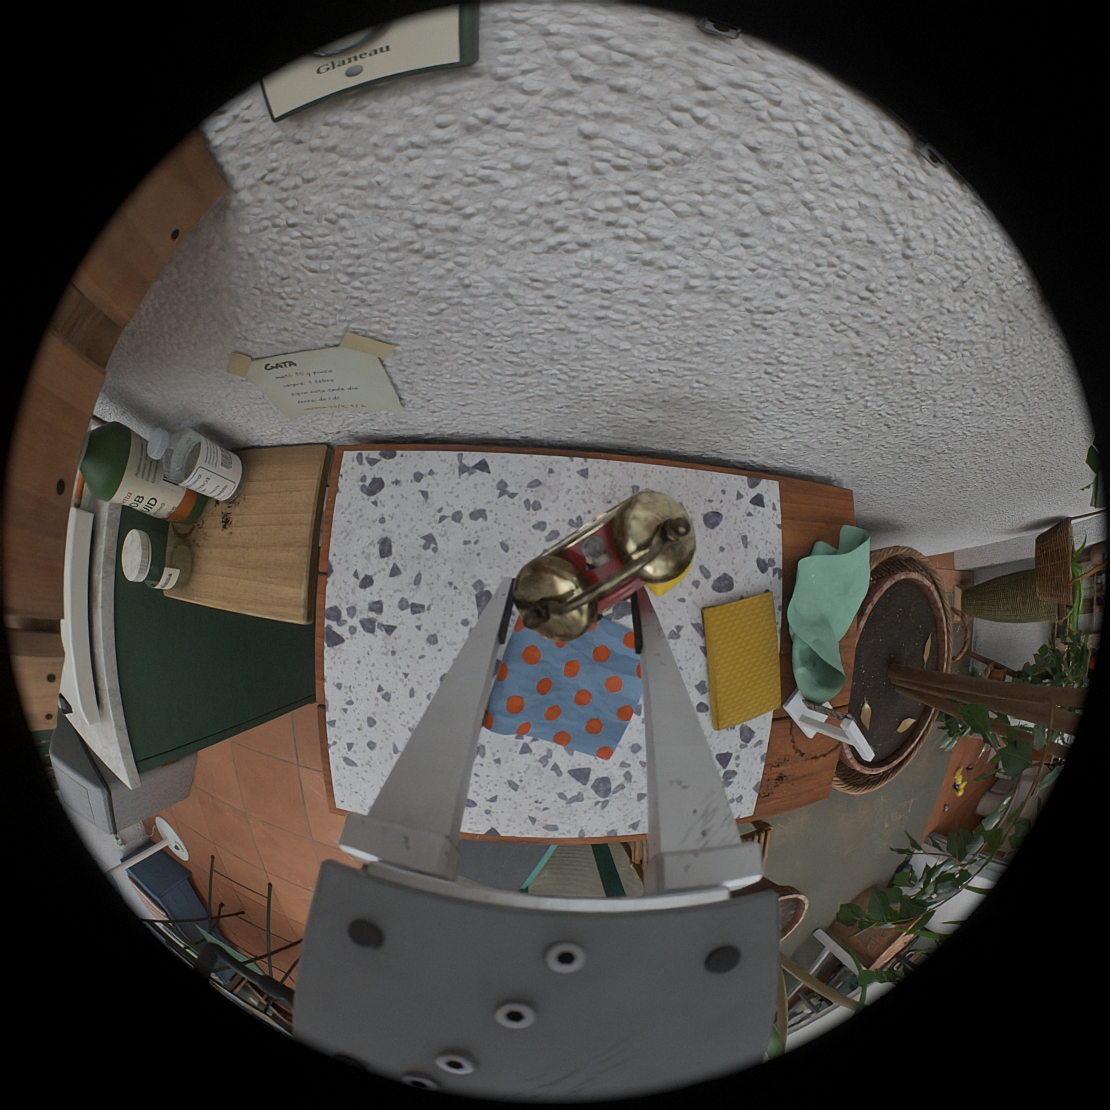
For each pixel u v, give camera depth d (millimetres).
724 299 173
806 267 130
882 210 70
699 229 127
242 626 599
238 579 367
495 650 133
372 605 352
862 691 478
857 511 545
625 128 77
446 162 96
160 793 677
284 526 378
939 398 186
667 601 368
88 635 210
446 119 72
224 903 806
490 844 787
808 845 1053
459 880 985
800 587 366
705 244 136
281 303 167
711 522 380
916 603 503
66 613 172
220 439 354
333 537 357
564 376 276
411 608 354
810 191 82
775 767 356
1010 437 171
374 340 219
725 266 147
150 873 502
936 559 1244
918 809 1084
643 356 241
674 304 185
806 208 93
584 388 291
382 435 389
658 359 242
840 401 246
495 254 156
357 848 66
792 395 256
